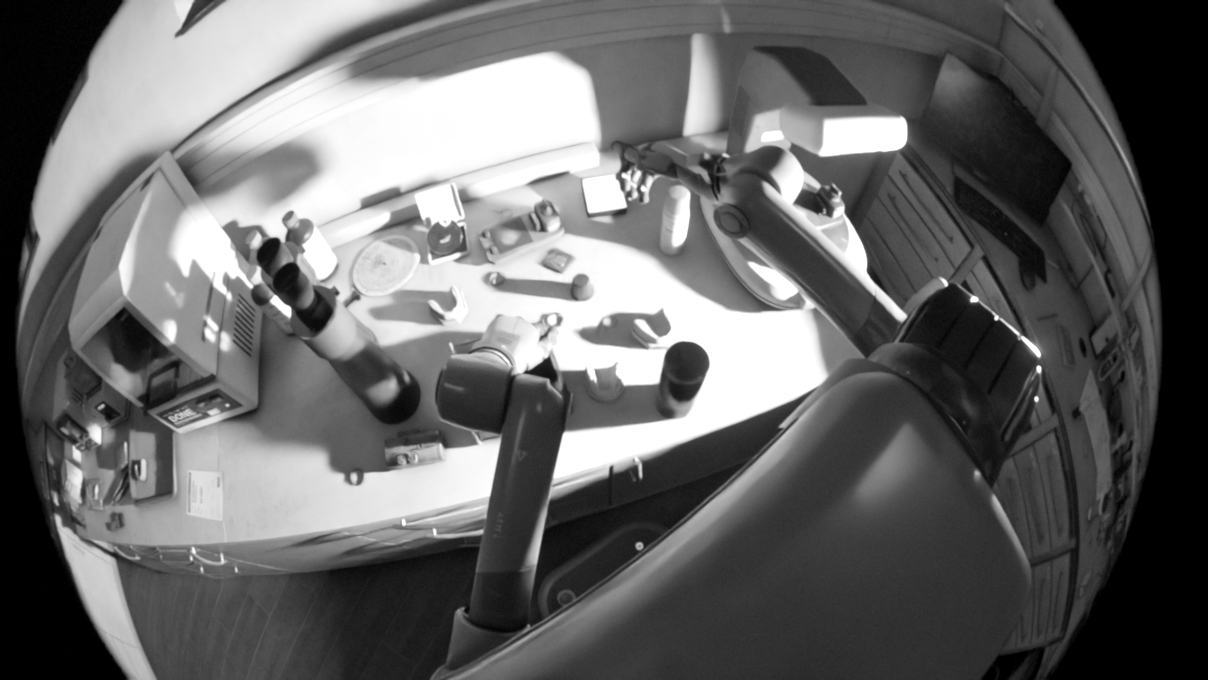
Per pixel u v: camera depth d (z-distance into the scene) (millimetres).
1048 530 662
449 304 849
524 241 901
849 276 442
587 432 744
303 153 771
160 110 475
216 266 697
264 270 524
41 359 483
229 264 755
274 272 528
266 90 595
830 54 903
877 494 119
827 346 792
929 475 119
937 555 106
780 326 816
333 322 528
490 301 865
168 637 1019
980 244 923
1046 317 782
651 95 939
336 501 695
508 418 451
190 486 690
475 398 447
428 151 898
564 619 126
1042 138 661
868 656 94
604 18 689
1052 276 852
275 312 771
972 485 115
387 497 700
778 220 455
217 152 606
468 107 839
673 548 132
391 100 760
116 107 357
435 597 1328
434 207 922
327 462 728
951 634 89
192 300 598
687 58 868
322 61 607
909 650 91
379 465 726
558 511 1123
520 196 987
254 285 715
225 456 729
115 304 388
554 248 915
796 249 454
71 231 446
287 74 606
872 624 99
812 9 719
